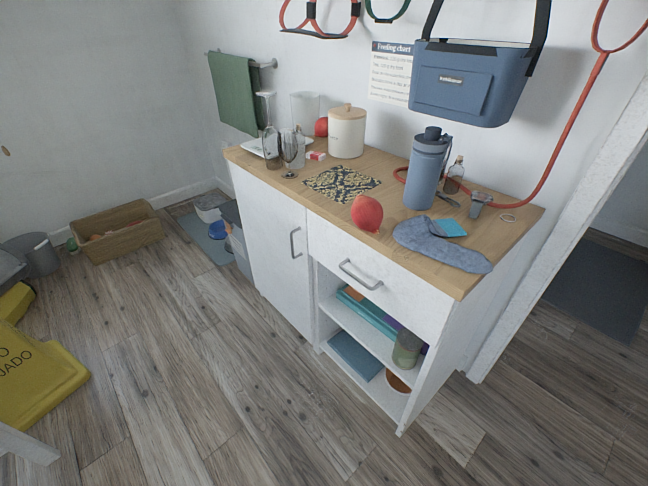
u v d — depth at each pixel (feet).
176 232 6.662
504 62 1.894
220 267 5.762
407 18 2.682
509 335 3.245
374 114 3.388
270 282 4.336
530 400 3.782
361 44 3.135
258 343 4.467
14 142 5.247
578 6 1.885
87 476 3.235
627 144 1.946
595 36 1.737
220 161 7.414
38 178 5.685
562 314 4.800
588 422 3.578
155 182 7.138
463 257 1.953
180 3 5.580
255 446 3.432
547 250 2.584
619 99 1.923
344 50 3.324
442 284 1.857
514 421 3.597
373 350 3.110
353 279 2.651
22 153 5.379
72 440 3.504
